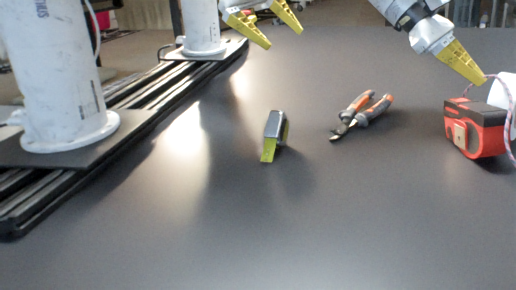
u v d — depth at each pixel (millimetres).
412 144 597
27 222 418
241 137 624
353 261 373
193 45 988
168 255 382
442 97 786
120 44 4207
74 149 521
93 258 381
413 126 659
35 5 467
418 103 757
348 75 930
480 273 358
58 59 497
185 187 492
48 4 475
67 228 423
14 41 476
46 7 474
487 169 527
